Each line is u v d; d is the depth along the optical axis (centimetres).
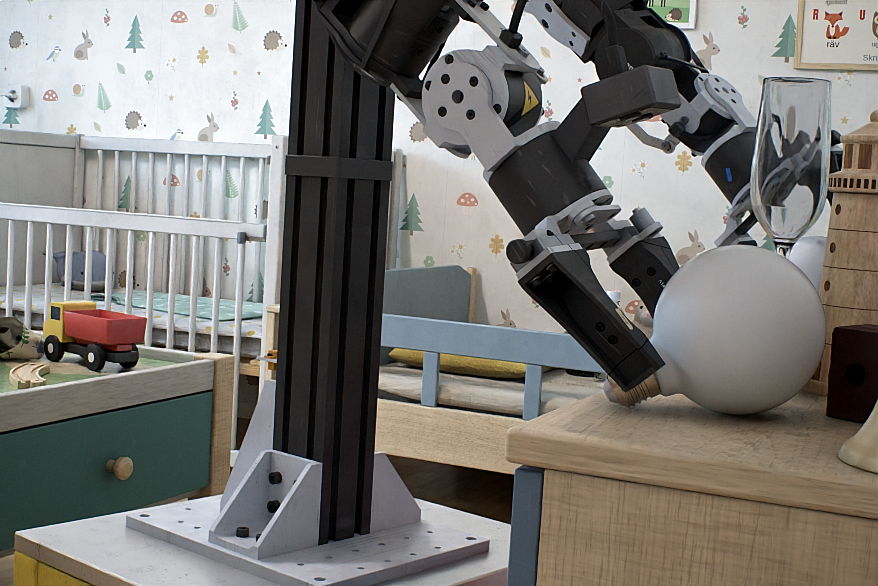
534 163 72.1
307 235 101.2
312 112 100.5
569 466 60.9
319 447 100.9
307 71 101.9
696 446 60.3
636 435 62.2
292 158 101.9
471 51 73.2
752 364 65.6
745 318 65.4
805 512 56.6
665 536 59.4
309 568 95.2
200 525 104.9
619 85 69.5
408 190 374.7
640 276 77.4
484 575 99.8
